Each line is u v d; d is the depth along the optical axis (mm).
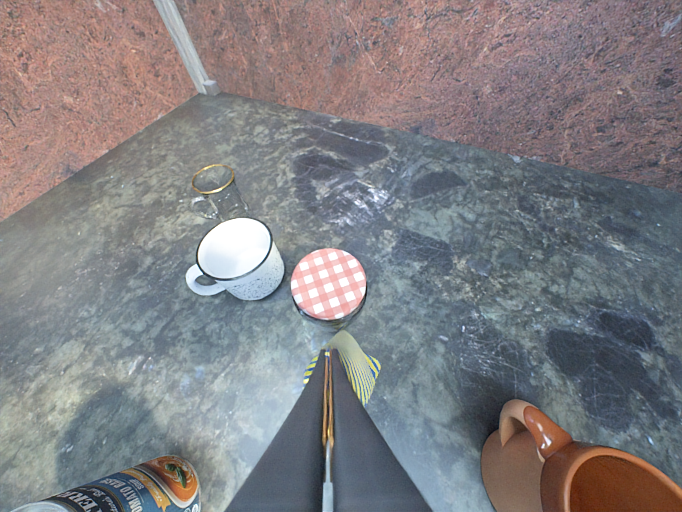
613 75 318
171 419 244
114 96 487
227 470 221
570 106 362
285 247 356
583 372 253
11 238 386
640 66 301
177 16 513
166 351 281
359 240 358
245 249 337
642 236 344
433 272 325
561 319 284
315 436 75
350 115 535
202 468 222
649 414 231
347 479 62
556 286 307
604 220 362
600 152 391
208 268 263
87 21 416
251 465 222
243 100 611
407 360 267
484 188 408
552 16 301
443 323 287
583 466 187
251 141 509
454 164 445
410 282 318
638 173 391
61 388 263
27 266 354
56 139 434
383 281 320
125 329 297
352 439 74
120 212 409
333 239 361
